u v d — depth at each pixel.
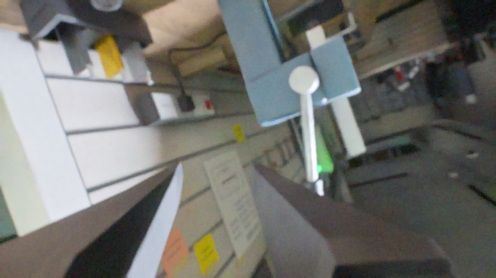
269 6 0.565
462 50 3.527
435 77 6.020
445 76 5.492
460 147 3.937
